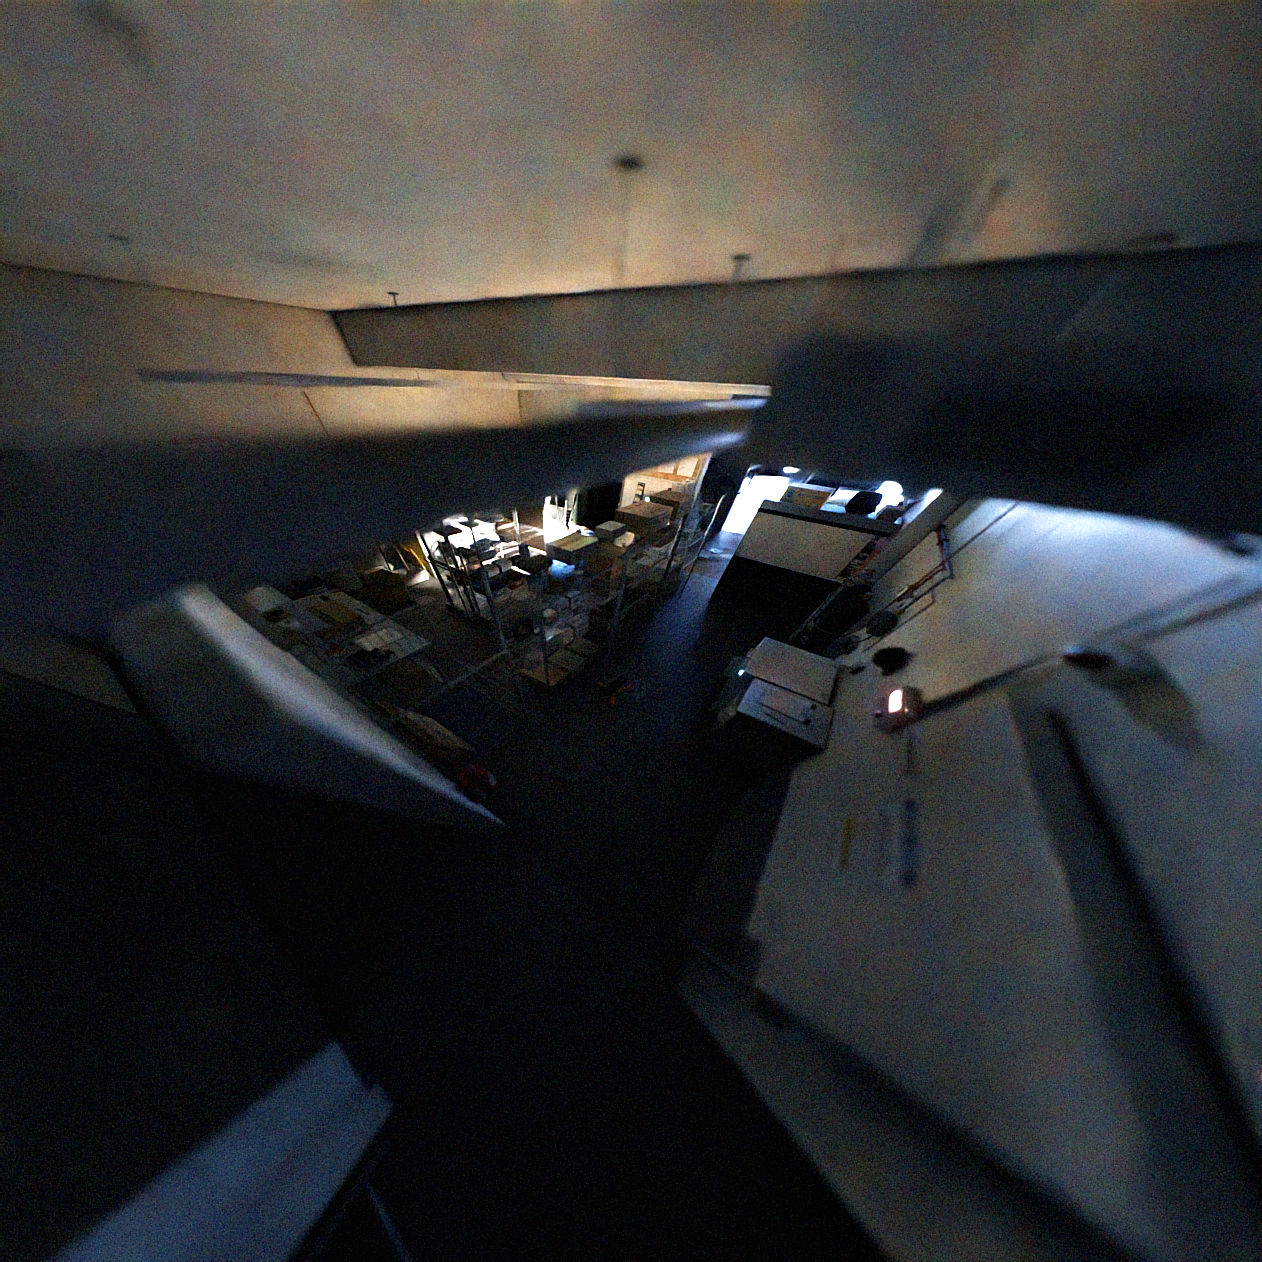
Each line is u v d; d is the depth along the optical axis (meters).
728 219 0.926
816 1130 0.717
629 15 0.425
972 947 0.599
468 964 1.644
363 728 1.003
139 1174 0.774
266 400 2.894
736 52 0.464
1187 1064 0.404
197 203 1.008
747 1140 1.293
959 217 0.850
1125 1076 0.395
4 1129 0.708
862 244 1.033
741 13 0.415
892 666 1.709
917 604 2.012
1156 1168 0.348
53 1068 0.822
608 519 7.012
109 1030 0.949
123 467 0.234
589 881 1.938
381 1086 1.351
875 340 0.620
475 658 3.410
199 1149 0.871
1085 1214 0.362
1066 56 0.445
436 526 0.440
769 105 0.547
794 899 1.097
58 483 0.215
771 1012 0.969
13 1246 0.613
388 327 2.692
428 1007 1.527
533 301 1.978
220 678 0.476
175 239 1.329
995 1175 0.488
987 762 0.812
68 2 0.447
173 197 0.979
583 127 0.618
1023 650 1.084
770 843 1.472
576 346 2.020
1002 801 0.721
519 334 2.158
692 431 0.824
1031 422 0.596
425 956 1.660
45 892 1.135
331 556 0.365
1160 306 1.028
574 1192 1.195
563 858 2.025
